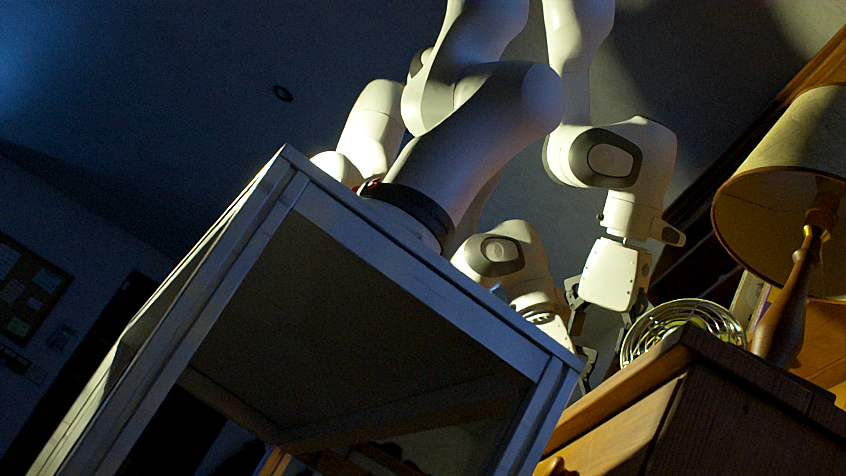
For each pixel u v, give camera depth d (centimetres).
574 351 175.5
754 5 245.9
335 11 333.8
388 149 189.7
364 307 121.4
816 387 108.8
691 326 105.6
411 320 117.6
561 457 126.1
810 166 116.2
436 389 132.6
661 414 105.5
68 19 430.7
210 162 479.4
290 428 189.1
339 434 159.6
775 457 103.0
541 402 104.6
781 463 102.8
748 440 103.1
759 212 138.2
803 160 117.5
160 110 459.8
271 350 154.1
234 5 359.6
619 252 157.0
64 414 577.6
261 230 96.9
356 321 126.5
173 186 526.6
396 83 197.5
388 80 197.5
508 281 182.2
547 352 106.9
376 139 188.6
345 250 100.8
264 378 169.2
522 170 357.3
